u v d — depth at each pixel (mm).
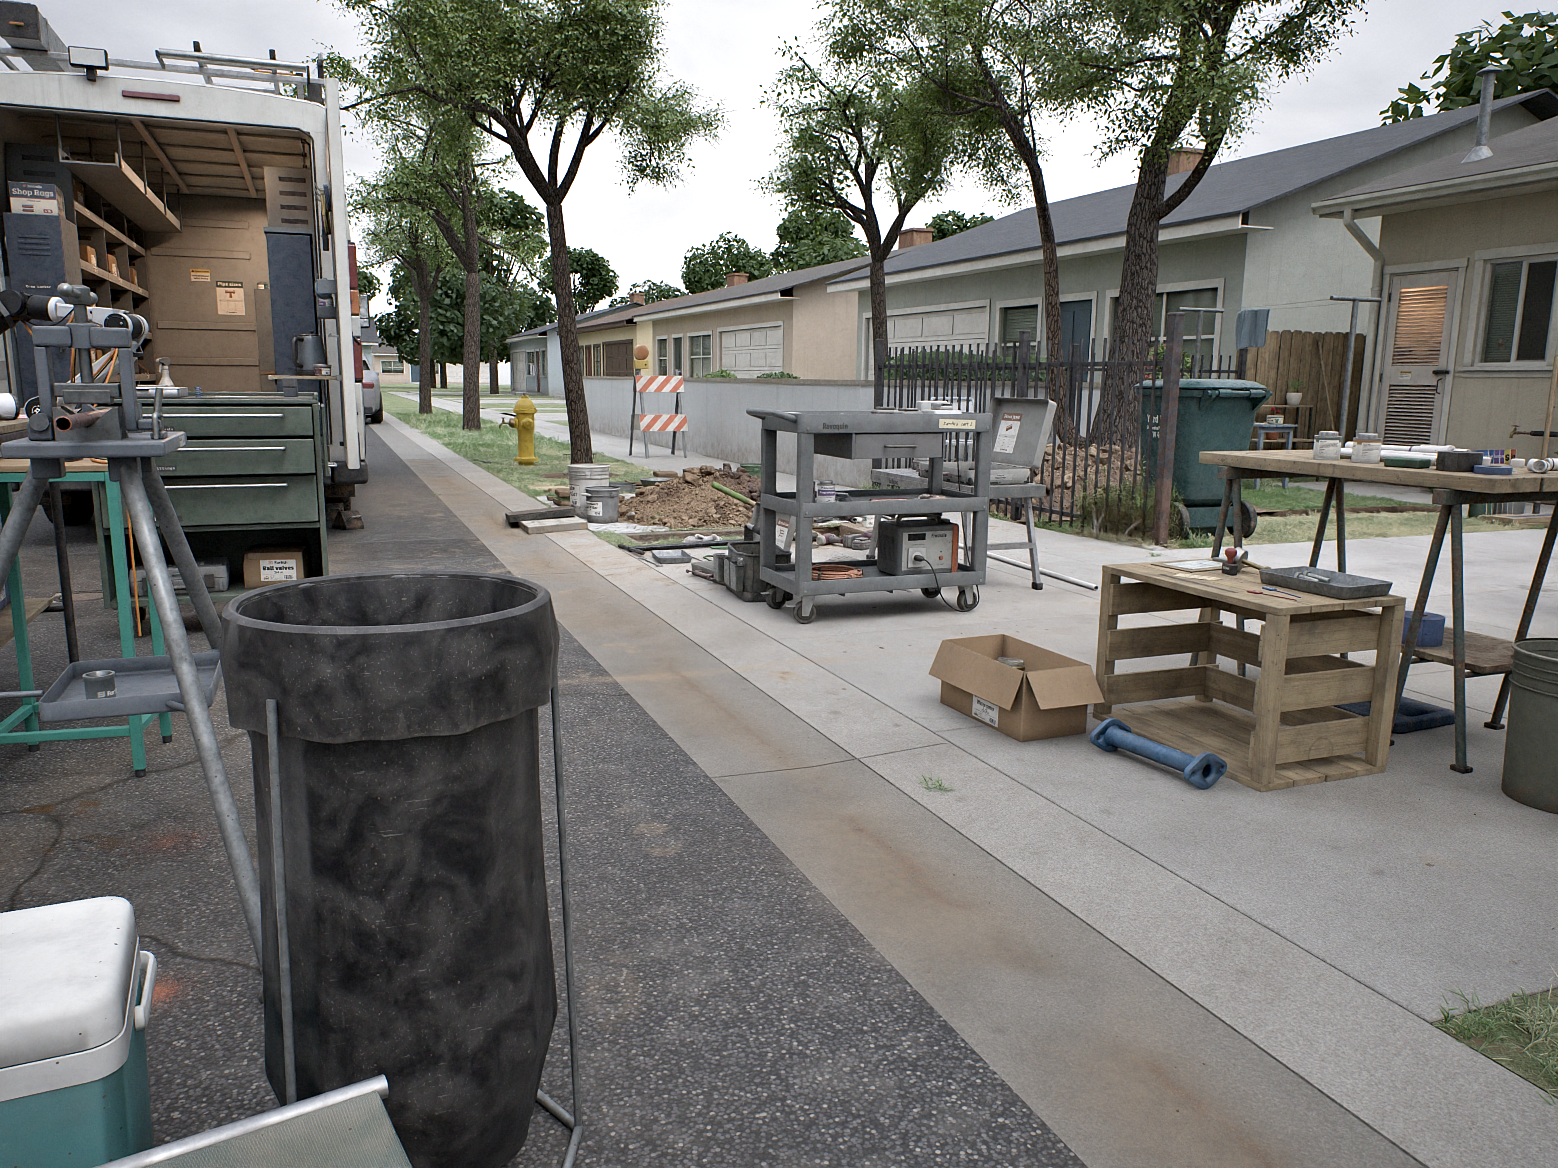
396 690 1145
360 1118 888
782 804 2692
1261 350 11582
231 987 1863
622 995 1852
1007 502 8241
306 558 4616
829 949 2008
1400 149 13614
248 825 2528
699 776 2869
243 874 1836
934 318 20635
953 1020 1790
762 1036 1741
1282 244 13771
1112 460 8982
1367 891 2227
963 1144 1500
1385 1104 1585
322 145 6547
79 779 2800
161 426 1924
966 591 4834
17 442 1779
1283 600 2767
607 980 1897
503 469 12064
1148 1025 1789
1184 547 6919
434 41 8846
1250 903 2170
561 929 2070
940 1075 1648
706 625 4571
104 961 1242
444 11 9222
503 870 1283
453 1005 1247
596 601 5096
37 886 2218
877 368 10011
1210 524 7224
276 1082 1286
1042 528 7651
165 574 1883
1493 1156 1478
